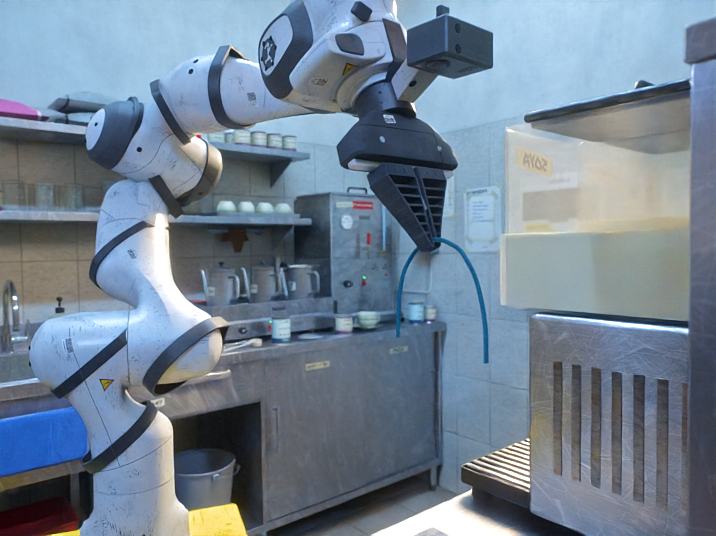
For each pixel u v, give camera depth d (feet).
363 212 9.093
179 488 6.800
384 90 1.740
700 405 0.976
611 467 2.224
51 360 2.416
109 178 7.743
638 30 6.703
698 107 0.962
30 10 7.102
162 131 2.836
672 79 6.432
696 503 0.986
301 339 7.542
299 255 9.375
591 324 2.273
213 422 8.175
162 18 8.178
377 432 8.459
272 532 7.995
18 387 5.260
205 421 8.389
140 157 2.831
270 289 8.029
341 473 7.954
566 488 2.383
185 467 7.459
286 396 7.333
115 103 2.804
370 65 1.707
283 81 1.999
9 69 6.971
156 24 8.124
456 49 1.515
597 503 2.278
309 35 1.878
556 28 7.521
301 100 2.080
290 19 1.901
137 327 2.539
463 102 8.780
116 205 2.886
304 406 7.520
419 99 9.503
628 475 2.177
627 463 2.178
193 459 7.531
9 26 6.960
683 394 2.010
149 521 2.553
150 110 2.816
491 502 2.796
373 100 1.743
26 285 7.130
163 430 2.626
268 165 9.350
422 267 9.565
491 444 8.572
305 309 8.147
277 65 1.961
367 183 10.591
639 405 2.131
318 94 1.779
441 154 1.824
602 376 2.244
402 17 9.746
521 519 2.620
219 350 2.713
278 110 2.615
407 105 1.747
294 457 7.435
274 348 7.044
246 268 9.129
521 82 7.965
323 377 7.713
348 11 1.777
